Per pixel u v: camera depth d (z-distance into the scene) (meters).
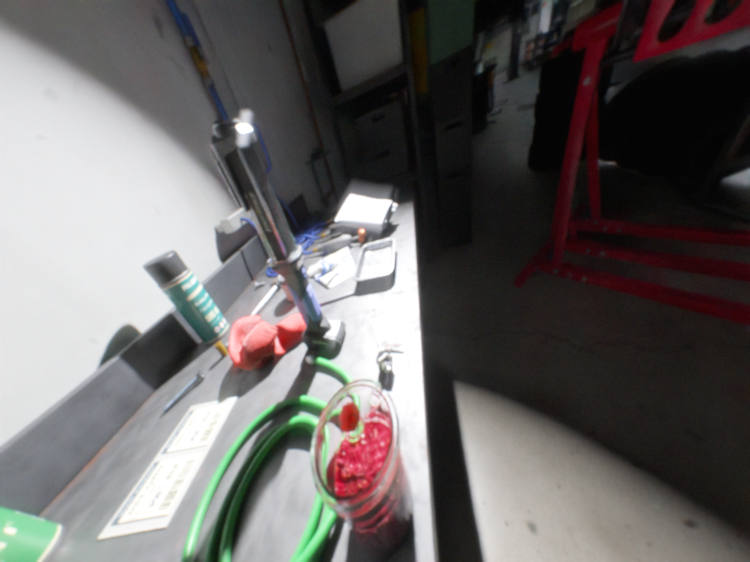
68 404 0.445
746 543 0.769
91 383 0.469
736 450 0.892
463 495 0.961
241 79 0.999
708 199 1.685
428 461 0.279
